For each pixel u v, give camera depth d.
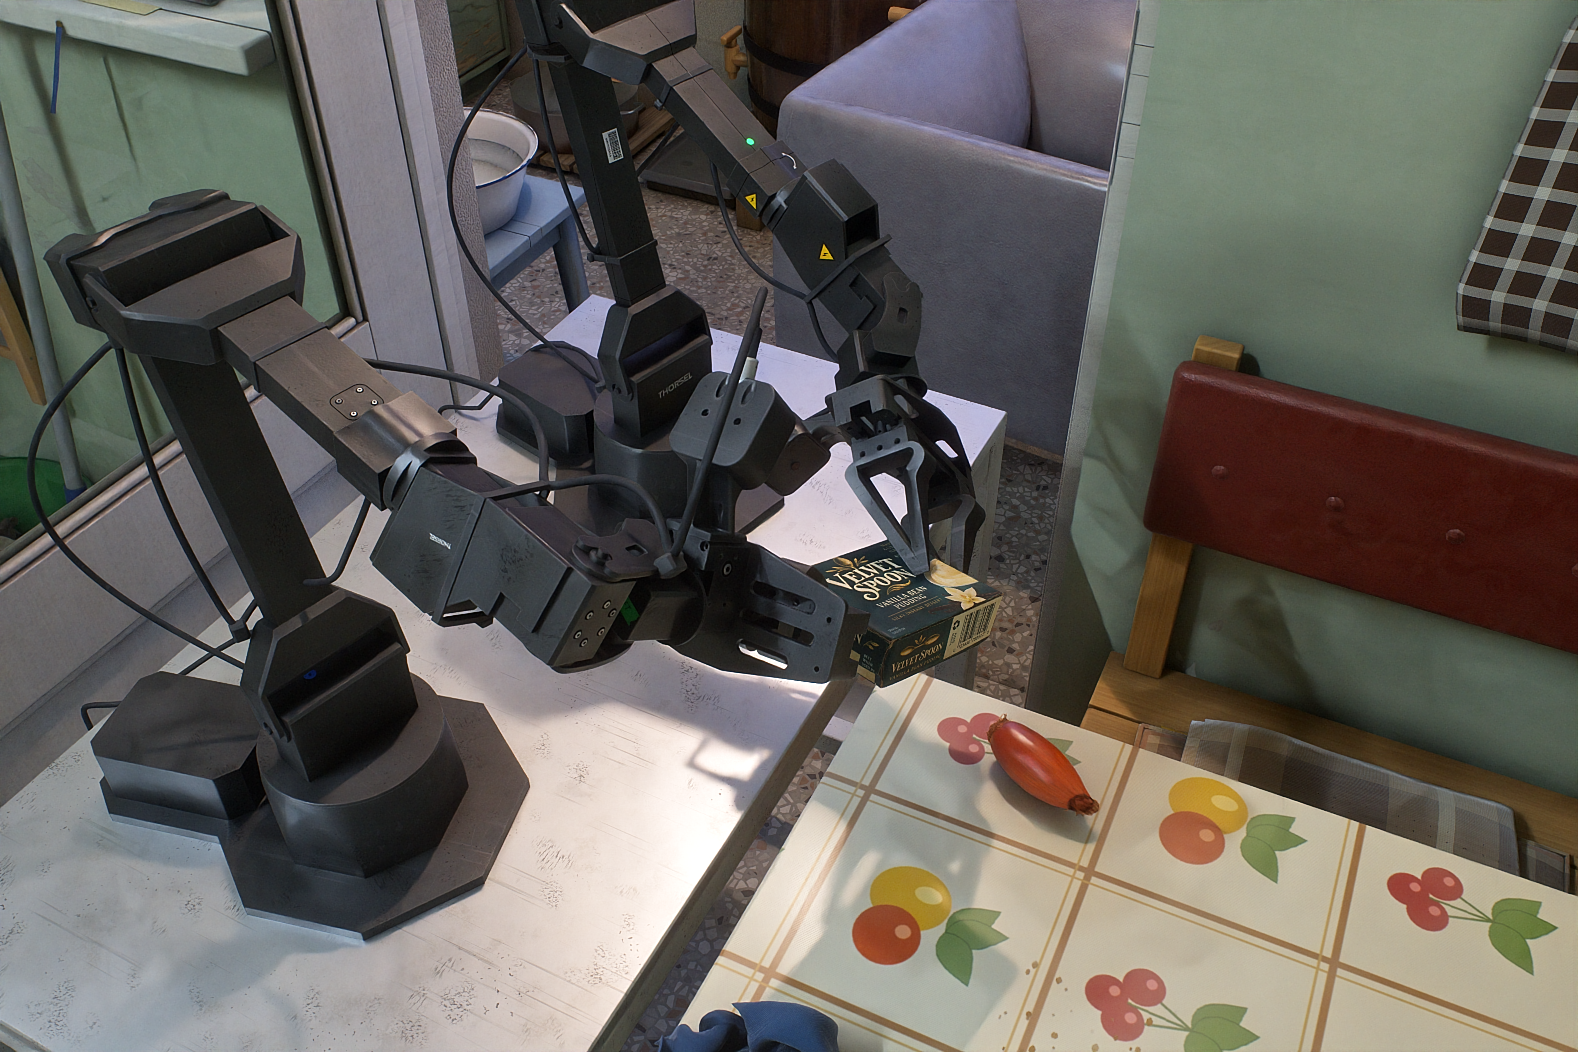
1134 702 1.449
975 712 1.043
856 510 1.240
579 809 0.992
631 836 0.974
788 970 0.880
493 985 0.887
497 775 1.004
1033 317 1.890
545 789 1.005
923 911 0.913
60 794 1.002
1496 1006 0.860
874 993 0.868
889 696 1.055
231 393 0.810
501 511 0.609
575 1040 0.858
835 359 0.993
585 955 0.903
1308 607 1.373
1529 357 1.129
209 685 1.009
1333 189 1.118
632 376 1.153
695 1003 0.863
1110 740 1.022
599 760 1.025
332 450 0.663
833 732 1.734
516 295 2.901
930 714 1.042
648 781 1.011
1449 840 1.253
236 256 0.715
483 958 0.901
